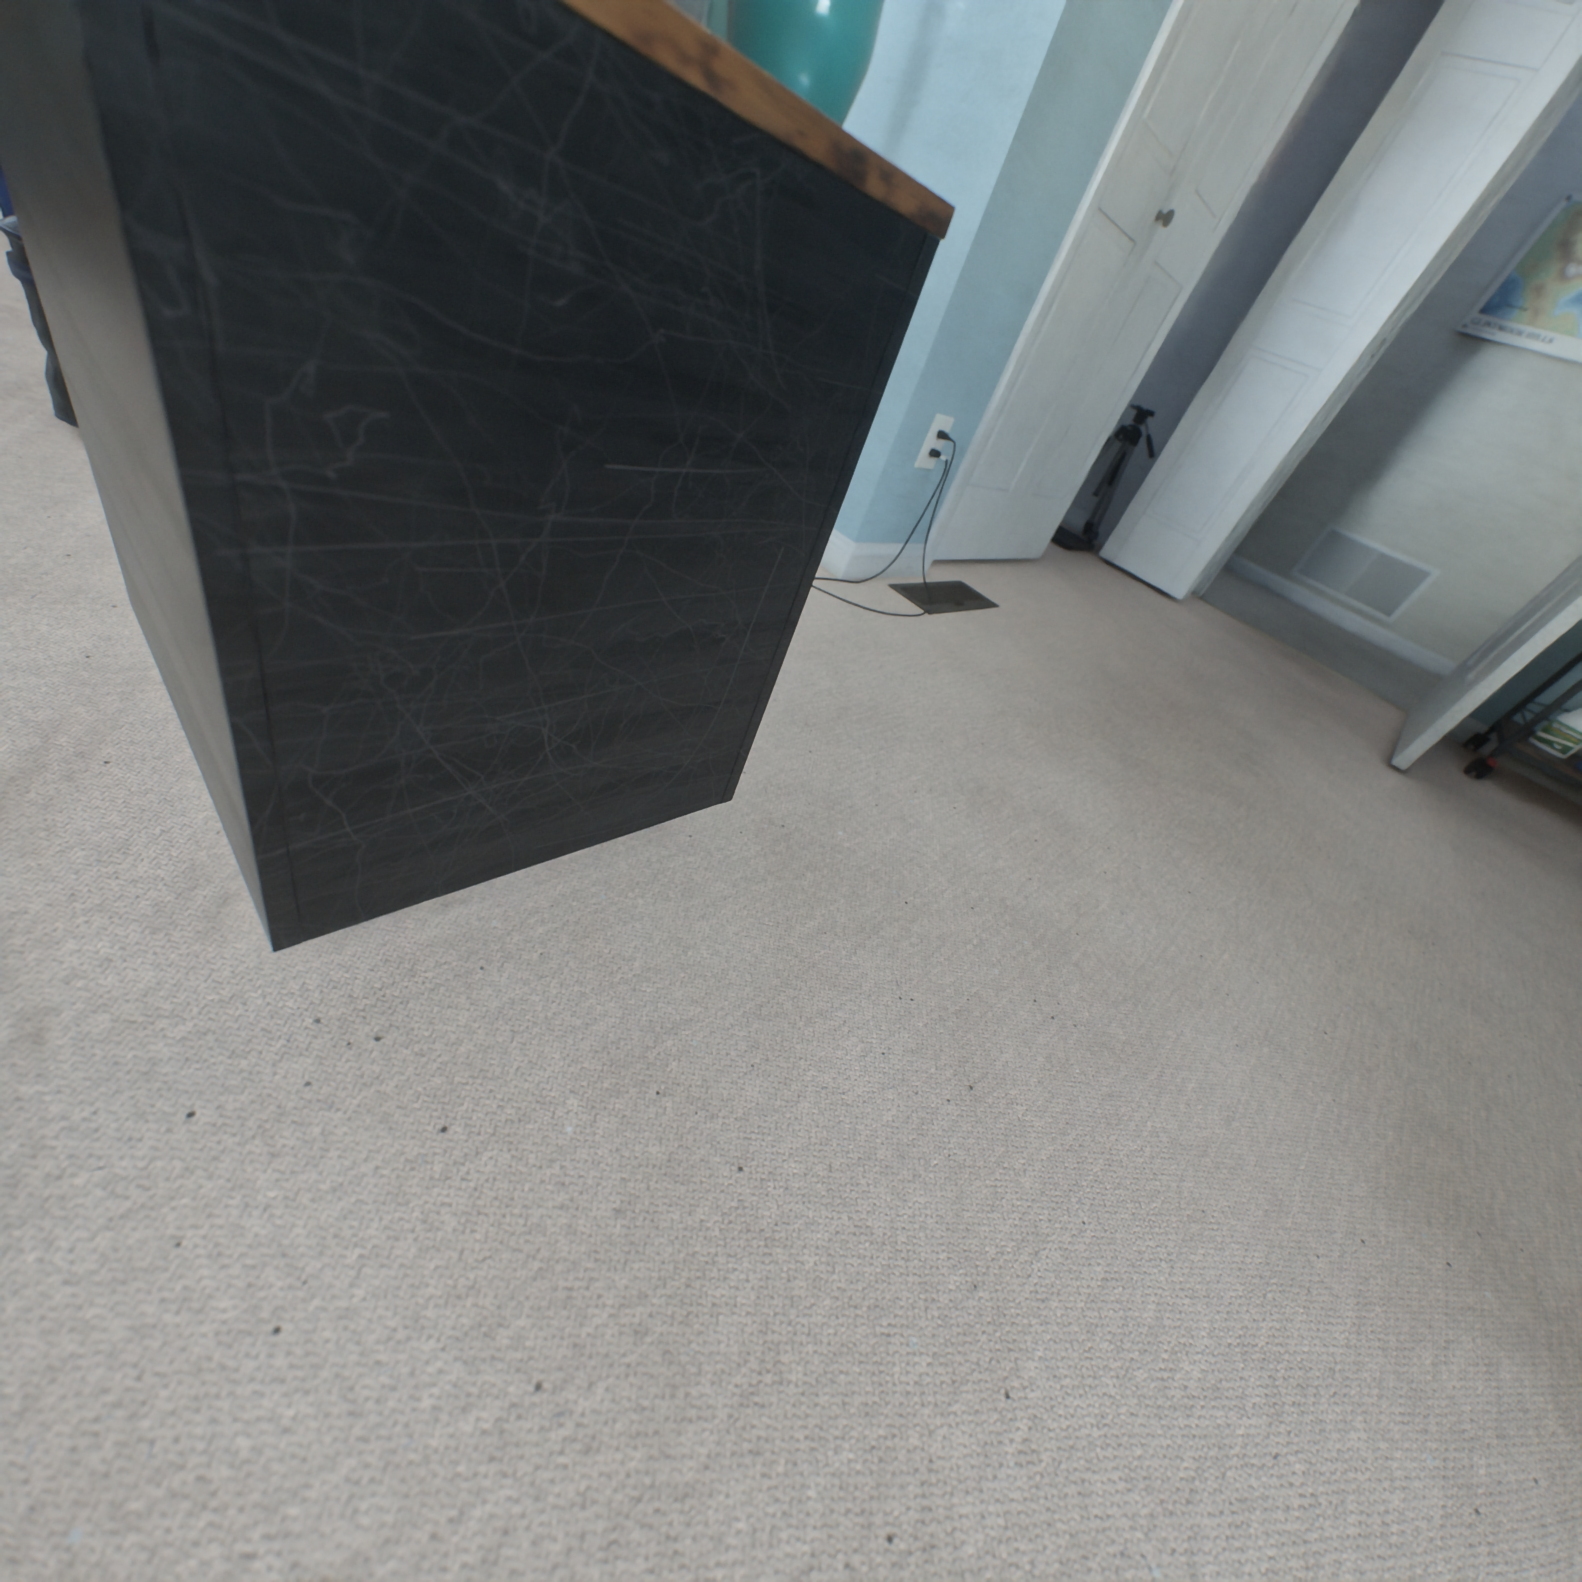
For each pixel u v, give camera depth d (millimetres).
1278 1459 472
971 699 1278
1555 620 1607
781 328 401
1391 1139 749
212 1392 339
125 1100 412
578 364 338
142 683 657
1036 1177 570
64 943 466
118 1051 429
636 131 294
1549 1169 800
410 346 288
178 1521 309
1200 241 1754
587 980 572
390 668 373
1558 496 3066
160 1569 298
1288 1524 446
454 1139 450
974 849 908
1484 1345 595
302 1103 438
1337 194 2083
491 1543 331
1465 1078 881
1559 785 2282
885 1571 367
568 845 582
